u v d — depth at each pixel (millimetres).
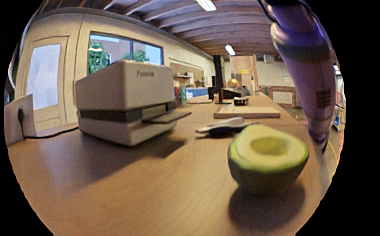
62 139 244
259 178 64
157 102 251
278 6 76
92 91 233
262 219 53
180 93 670
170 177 129
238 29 3427
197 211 80
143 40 3255
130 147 213
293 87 5759
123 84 189
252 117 340
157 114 255
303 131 176
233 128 228
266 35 3438
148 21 3152
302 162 54
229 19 2979
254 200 77
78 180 110
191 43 5365
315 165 70
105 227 58
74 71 1852
